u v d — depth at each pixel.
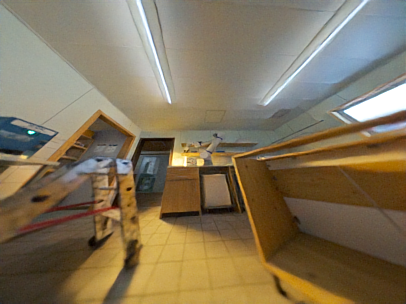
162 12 0.748
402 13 0.785
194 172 1.332
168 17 0.772
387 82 1.123
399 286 0.297
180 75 1.206
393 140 0.421
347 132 0.327
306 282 0.316
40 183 0.506
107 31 0.835
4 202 0.419
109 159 0.531
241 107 1.788
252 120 2.208
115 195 1.594
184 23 0.804
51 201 0.339
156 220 0.996
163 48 0.946
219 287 0.370
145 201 1.898
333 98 1.561
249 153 0.578
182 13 0.755
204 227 0.826
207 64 1.098
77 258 0.530
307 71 1.202
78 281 0.407
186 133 2.515
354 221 0.466
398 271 0.342
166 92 1.364
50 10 0.725
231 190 1.251
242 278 0.400
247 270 0.434
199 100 1.600
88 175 0.438
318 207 0.570
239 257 0.506
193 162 1.509
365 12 0.775
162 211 1.051
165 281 0.397
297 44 0.952
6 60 0.704
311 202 0.598
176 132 2.521
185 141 2.352
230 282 0.386
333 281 0.316
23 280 0.418
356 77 1.294
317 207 0.573
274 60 1.078
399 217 0.387
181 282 0.392
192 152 1.944
